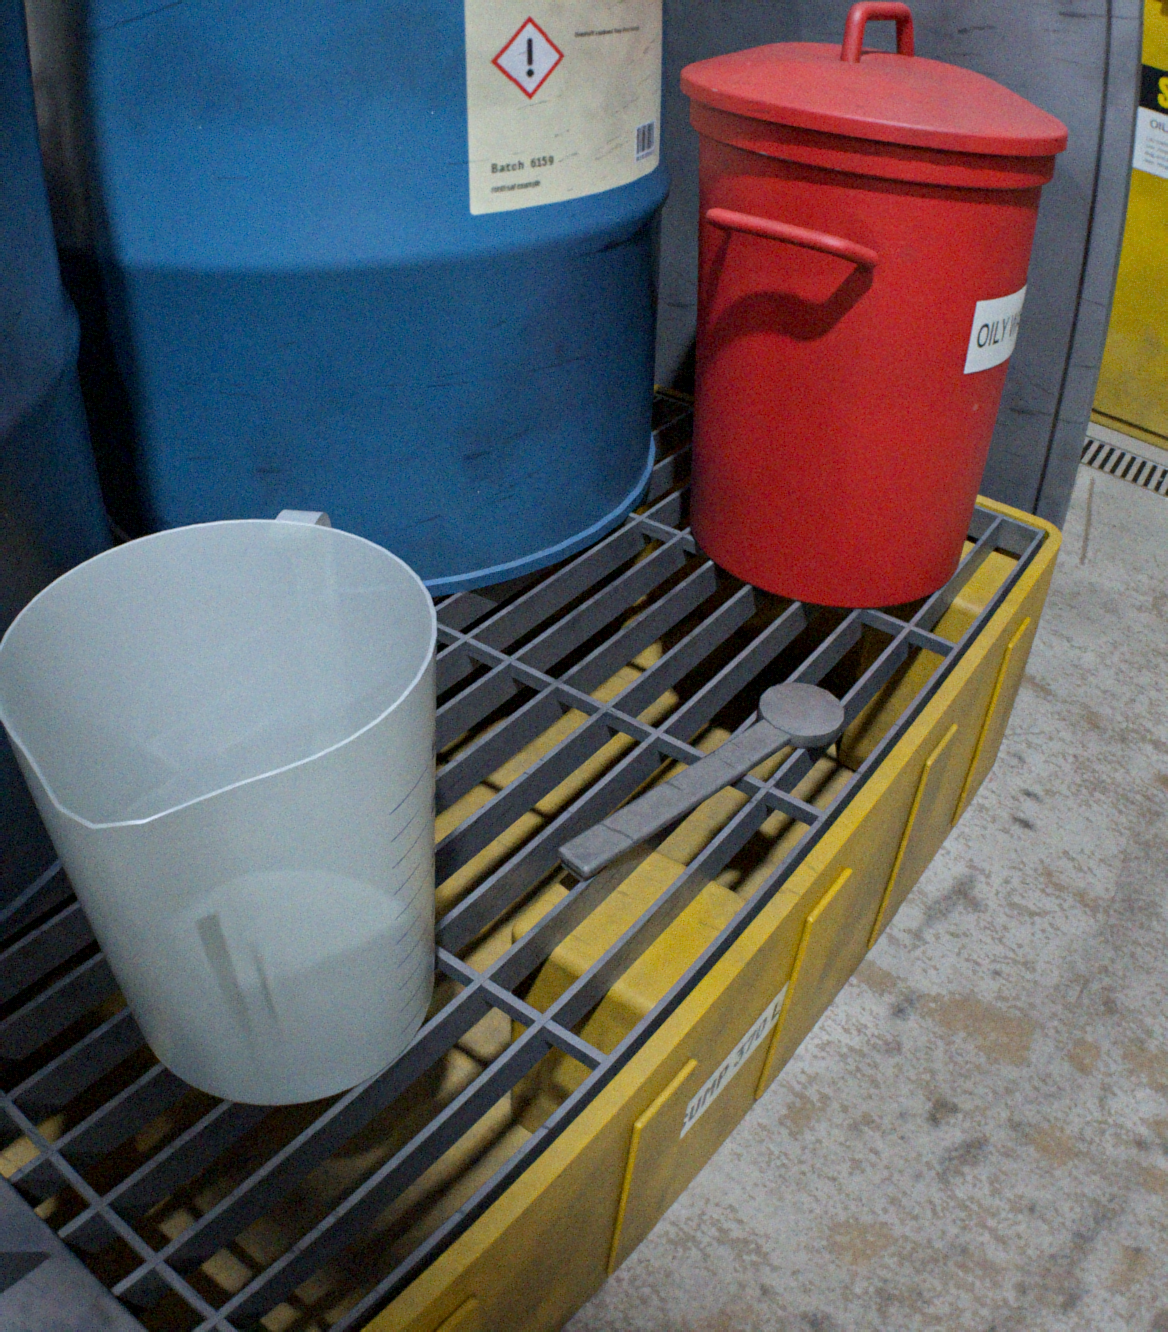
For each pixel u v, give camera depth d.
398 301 0.822
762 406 0.877
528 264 0.842
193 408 0.890
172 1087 0.616
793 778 0.813
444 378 0.868
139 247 0.819
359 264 0.795
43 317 0.634
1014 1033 0.928
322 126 0.739
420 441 0.893
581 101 0.798
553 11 0.740
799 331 0.820
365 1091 0.596
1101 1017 0.929
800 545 0.923
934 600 0.957
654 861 0.773
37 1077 0.594
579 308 0.897
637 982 0.691
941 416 0.837
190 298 0.831
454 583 0.972
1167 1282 0.692
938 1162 0.831
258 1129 0.874
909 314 0.780
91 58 0.747
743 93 0.738
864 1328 0.717
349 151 0.752
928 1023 0.947
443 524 0.942
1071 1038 0.915
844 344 0.807
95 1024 0.956
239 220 0.783
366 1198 0.545
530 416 0.921
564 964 0.712
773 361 0.848
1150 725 1.258
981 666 0.901
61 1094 0.612
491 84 0.749
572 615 0.948
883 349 0.800
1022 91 0.907
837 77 0.724
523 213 0.818
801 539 0.920
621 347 0.964
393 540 0.941
